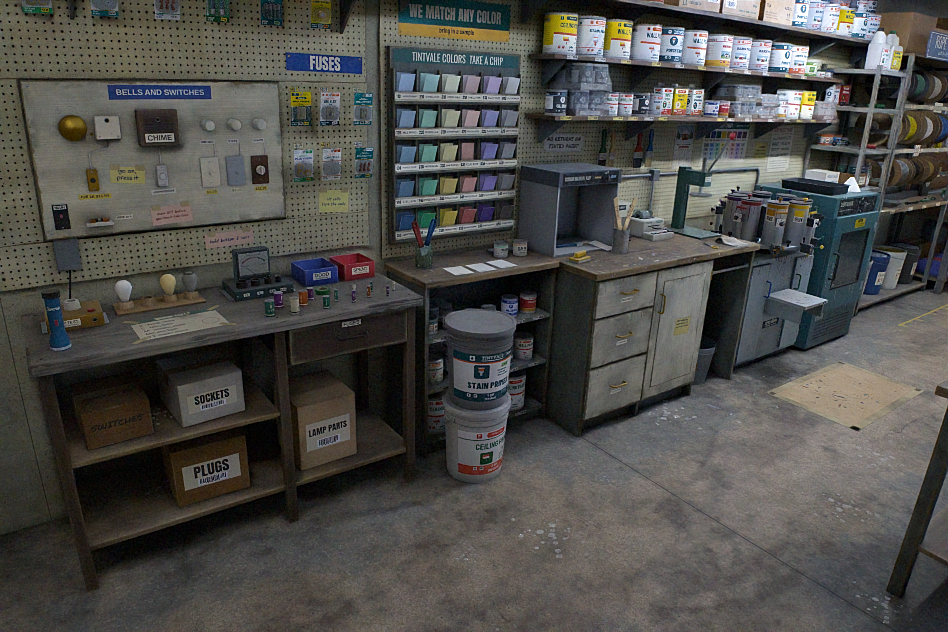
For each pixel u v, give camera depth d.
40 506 2.553
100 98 2.236
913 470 3.165
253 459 2.773
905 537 2.278
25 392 2.403
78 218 2.309
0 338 2.302
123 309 2.378
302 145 2.726
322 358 2.493
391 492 2.887
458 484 2.963
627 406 3.571
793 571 2.468
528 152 3.437
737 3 3.675
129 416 2.231
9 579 2.274
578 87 3.213
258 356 2.914
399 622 2.184
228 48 2.445
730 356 4.092
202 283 2.673
